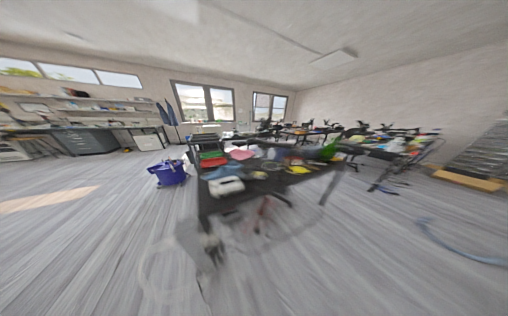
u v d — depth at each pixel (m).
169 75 2.690
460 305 0.532
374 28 1.324
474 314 0.508
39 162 1.933
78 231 0.825
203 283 0.583
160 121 3.045
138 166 1.869
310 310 0.509
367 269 0.653
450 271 0.652
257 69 2.547
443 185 1.521
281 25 1.312
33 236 0.785
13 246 0.724
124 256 0.686
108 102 2.462
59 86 2.101
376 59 2.007
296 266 0.659
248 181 0.559
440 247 0.775
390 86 2.381
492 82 1.569
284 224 0.915
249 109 4.039
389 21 1.225
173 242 0.435
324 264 0.670
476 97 1.678
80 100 2.286
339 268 0.654
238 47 1.750
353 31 1.377
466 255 0.717
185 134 3.486
